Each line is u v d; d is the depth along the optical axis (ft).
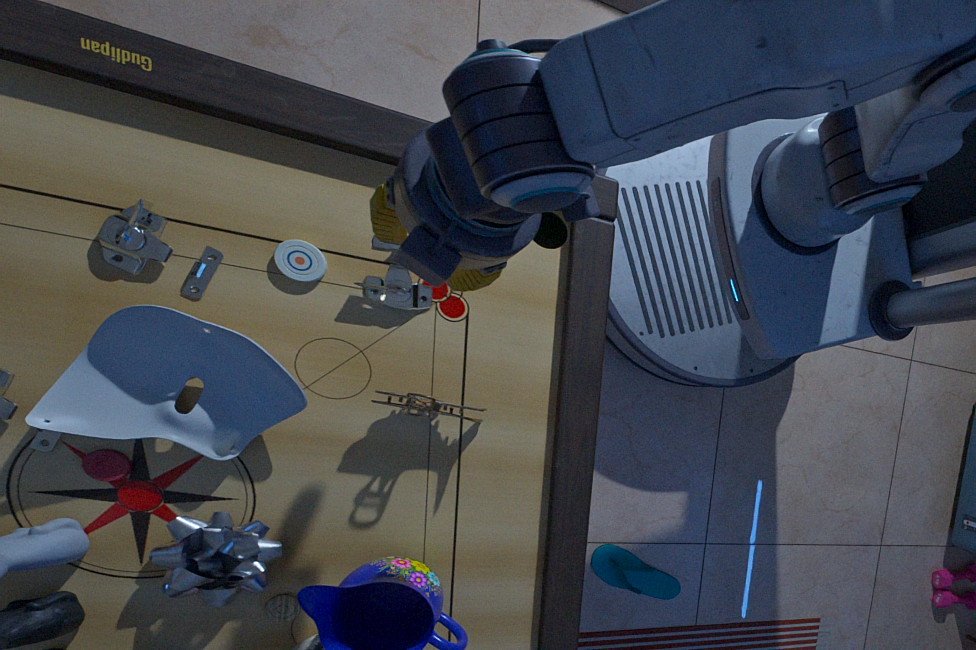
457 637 2.130
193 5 3.089
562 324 2.264
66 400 1.635
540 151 0.973
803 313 2.581
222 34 3.158
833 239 2.406
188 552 1.850
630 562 4.758
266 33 3.236
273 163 1.796
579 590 2.432
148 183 1.681
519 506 2.317
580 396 2.288
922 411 5.957
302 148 1.820
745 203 2.365
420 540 2.177
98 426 1.672
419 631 2.092
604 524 4.643
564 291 2.245
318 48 3.345
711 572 5.173
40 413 1.591
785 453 5.297
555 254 2.207
